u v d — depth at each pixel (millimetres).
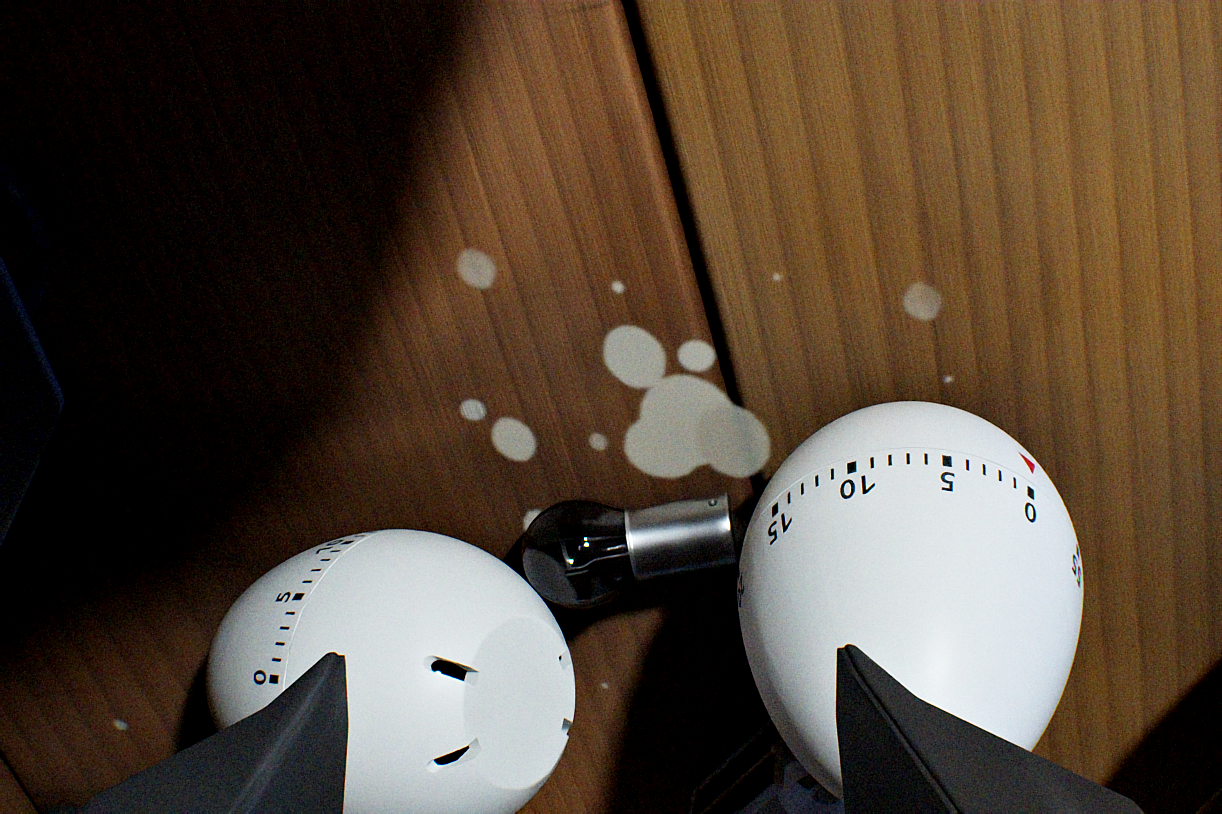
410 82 321
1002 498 310
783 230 331
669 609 391
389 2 312
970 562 299
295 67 321
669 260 338
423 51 317
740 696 405
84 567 403
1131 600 376
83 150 336
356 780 333
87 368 368
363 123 327
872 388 350
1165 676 389
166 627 411
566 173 329
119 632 414
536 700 348
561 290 344
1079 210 322
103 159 337
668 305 344
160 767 208
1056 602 307
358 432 370
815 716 299
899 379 349
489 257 341
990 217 325
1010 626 297
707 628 393
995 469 315
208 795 199
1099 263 328
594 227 335
